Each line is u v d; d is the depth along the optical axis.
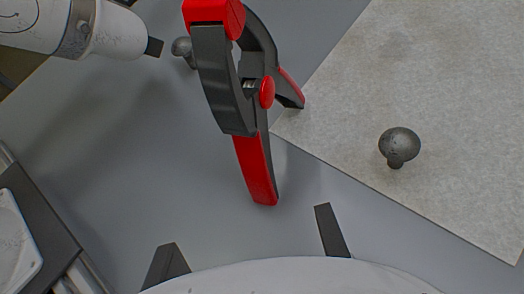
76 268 0.283
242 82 0.226
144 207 0.331
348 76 0.332
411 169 0.267
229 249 0.283
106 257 0.315
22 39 0.244
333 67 0.343
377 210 0.263
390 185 0.266
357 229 0.260
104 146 0.391
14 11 0.226
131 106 0.412
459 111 0.279
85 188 0.367
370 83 0.320
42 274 0.284
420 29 0.334
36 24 0.240
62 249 0.290
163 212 0.321
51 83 0.493
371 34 0.350
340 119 0.310
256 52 0.219
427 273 0.231
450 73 0.300
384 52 0.334
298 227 0.275
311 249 0.263
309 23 0.391
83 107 0.441
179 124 0.373
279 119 0.331
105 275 0.306
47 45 0.258
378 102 0.307
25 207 0.330
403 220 0.253
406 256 0.241
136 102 0.413
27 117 0.468
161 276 0.066
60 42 0.263
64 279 0.287
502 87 0.279
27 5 0.229
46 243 0.299
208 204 0.311
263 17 0.422
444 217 0.243
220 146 0.340
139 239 0.314
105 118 0.416
